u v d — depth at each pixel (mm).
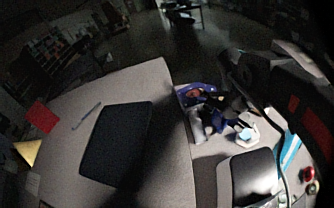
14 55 1669
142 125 266
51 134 438
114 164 232
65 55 3119
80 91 549
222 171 219
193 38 2550
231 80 134
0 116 513
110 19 5288
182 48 2419
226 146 304
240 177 152
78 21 7863
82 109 442
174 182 181
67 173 283
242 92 111
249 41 1653
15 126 570
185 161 196
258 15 1900
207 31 2561
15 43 1648
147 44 3263
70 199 227
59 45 2703
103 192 217
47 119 434
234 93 154
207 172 289
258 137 228
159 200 170
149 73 407
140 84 388
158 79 368
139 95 358
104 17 11366
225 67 166
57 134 417
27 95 2019
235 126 224
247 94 102
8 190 331
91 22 9971
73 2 4353
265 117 69
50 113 436
